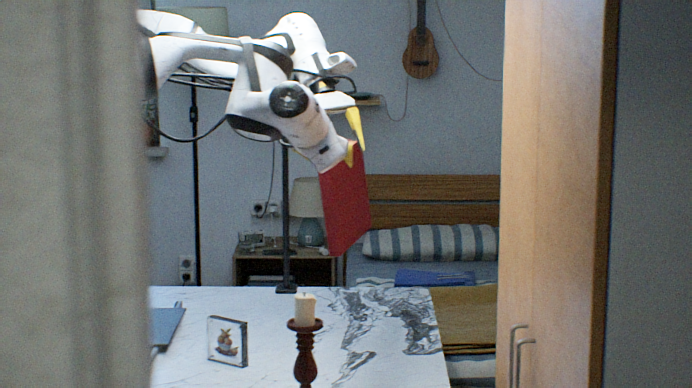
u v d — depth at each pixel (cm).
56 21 41.1
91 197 44.5
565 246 169.5
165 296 322.8
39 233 42.5
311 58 258.5
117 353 47.7
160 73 209.2
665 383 152.0
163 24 264.3
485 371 347.4
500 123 534.9
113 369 47.8
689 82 144.2
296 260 546.0
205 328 294.8
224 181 541.8
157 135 554.1
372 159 539.0
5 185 42.2
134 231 46.7
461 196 536.5
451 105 533.5
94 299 45.0
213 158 539.7
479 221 538.7
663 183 146.7
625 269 149.0
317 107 210.1
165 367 266.7
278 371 264.1
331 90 258.1
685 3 142.2
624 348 151.2
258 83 211.8
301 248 521.8
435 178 534.9
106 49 45.2
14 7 40.9
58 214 42.3
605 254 148.9
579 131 158.8
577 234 160.1
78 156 43.2
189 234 547.1
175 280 551.7
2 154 41.9
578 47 159.7
